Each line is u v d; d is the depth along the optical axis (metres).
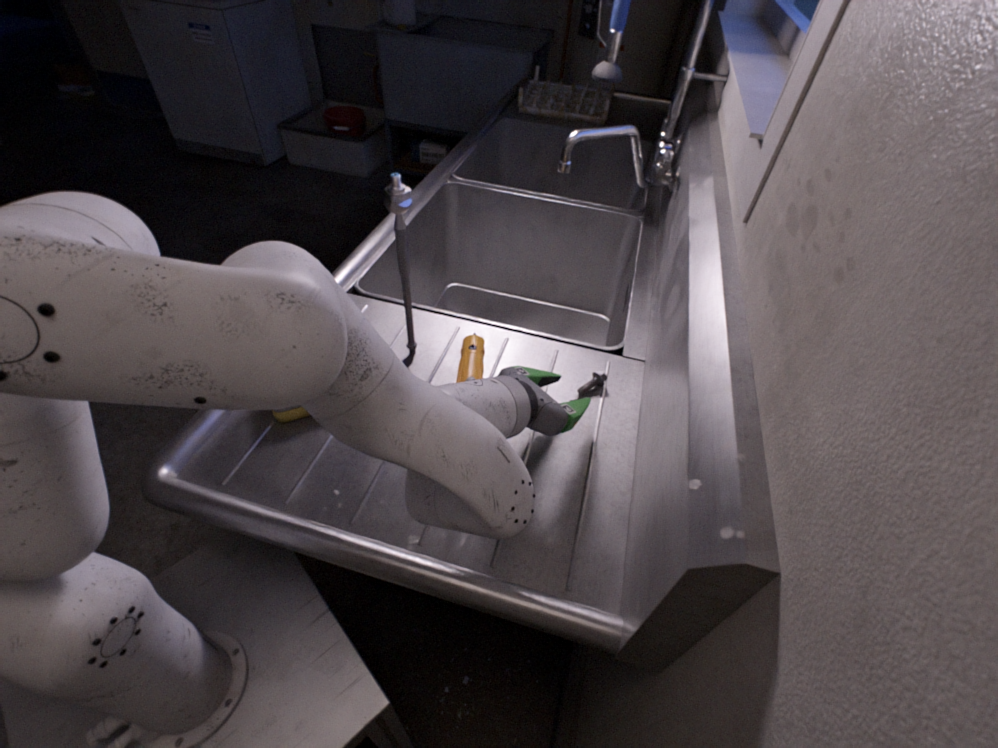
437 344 0.816
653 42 2.373
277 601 0.659
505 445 0.432
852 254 0.320
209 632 0.618
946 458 0.203
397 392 0.384
